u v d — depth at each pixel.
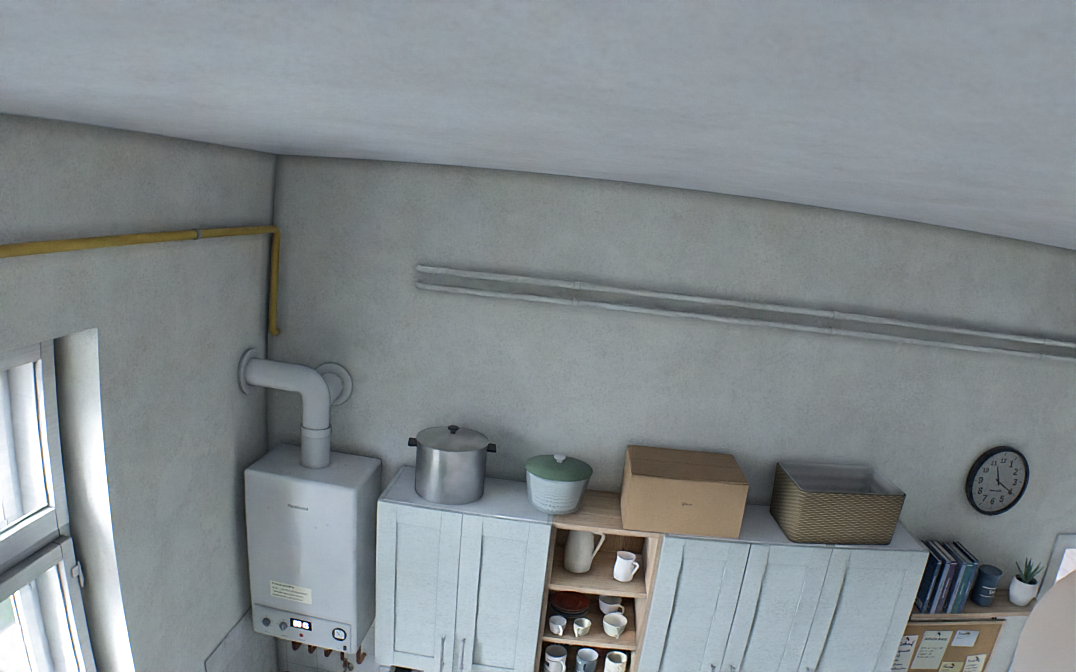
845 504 2.114
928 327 2.268
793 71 0.472
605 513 2.304
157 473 1.807
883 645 2.168
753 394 2.403
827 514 2.123
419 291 2.437
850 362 2.357
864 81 0.461
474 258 2.403
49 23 0.441
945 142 0.640
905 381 2.351
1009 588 2.361
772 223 2.303
